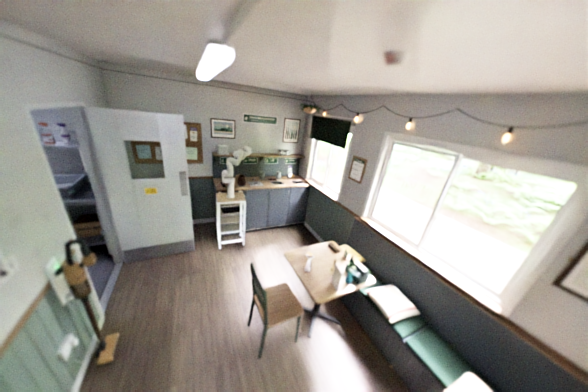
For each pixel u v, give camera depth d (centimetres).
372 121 252.5
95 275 256.8
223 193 321.4
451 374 157.7
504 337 152.3
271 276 288.9
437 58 91.9
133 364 177.8
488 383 154.9
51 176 149.1
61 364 142.8
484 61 88.3
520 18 53.5
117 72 262.1
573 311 126.0
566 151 123.9
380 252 249.2
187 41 115.5
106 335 196.2
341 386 180.5
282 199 379.6
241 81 284.9
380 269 248.9
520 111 139.8
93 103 226.1
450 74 115.5
